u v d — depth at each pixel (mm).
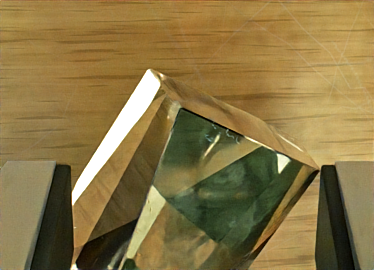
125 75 165
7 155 167
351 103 175
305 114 174
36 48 160
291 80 171
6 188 133
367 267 120
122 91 166
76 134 168
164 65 166
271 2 165
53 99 164
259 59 168
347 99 175
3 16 157
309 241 185
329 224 133
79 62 163
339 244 128
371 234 127
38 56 161
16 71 161
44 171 137
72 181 171
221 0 163
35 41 160
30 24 159
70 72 163
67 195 138
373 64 173
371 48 172
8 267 116
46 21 159
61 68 163
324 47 170
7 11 157
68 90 164
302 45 169
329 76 172
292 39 168
